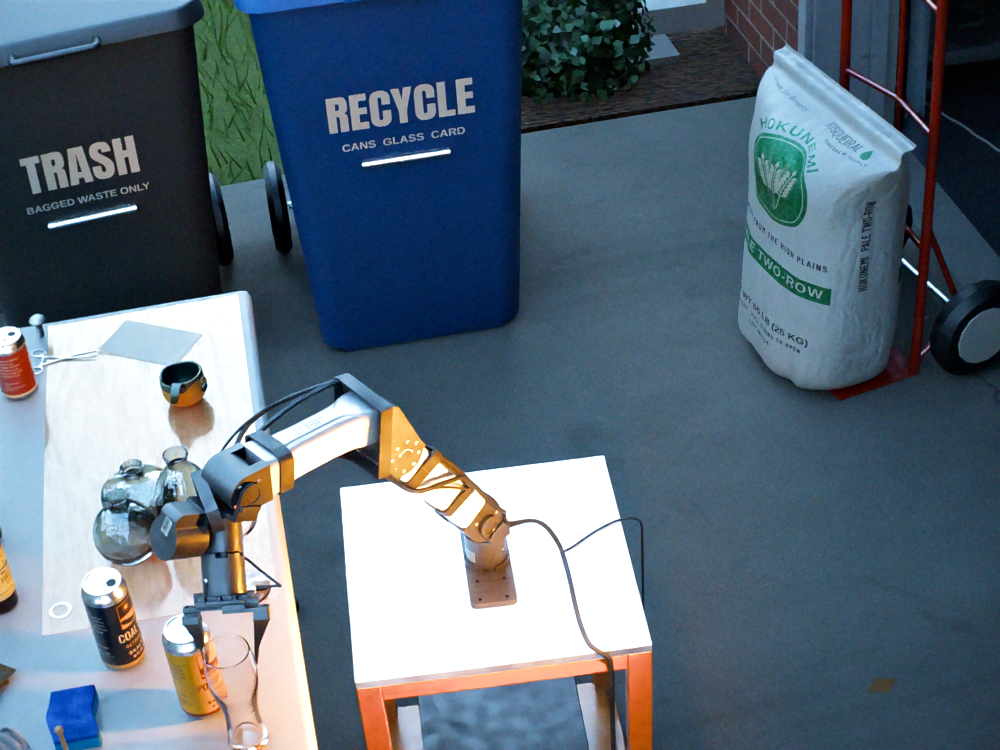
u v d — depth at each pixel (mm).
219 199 4483
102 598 2372
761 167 3844
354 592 2646
